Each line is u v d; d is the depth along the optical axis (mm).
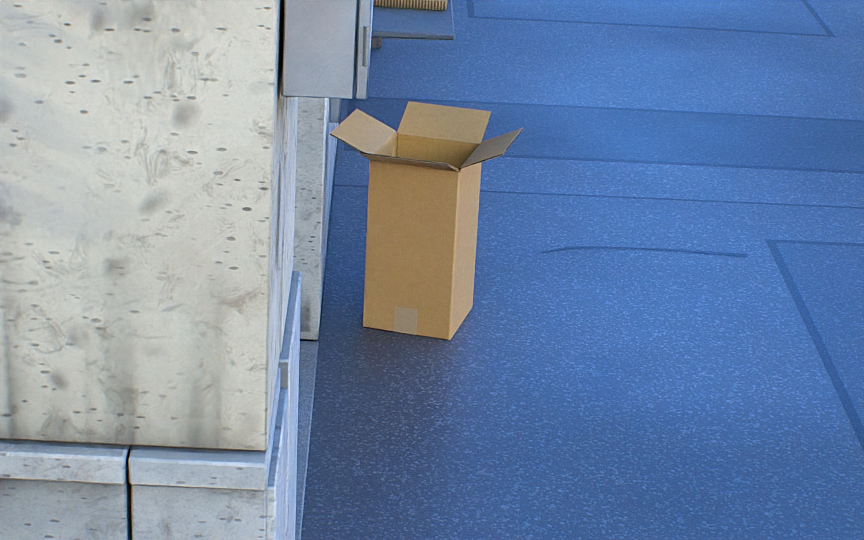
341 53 2390
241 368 2470
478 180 4458
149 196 2382
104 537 2542
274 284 2553
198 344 2456
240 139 2357
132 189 2378
